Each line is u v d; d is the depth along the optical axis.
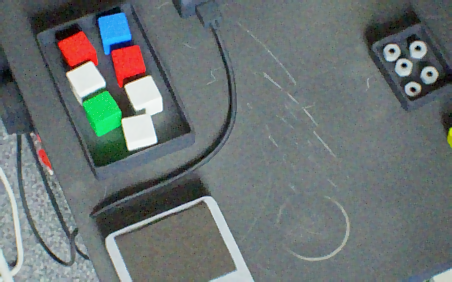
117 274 0.973
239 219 1.008
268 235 1.002
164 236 0.976
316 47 1.082
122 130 1.041
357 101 1.058
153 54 1.063
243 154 1.035
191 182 1.023
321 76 1.069
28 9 1.097
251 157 1.033
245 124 1.047
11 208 1.821
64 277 1.773
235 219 1.008
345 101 1.058
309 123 1.048
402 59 1.064
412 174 1.027
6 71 1.148
